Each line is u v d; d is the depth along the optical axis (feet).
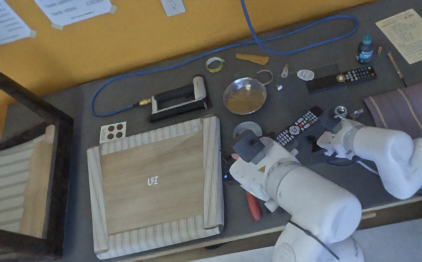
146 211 3.405
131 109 4.304
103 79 4.679
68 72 4.568
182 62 4.462
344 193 1.515
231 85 3.981
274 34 4.382
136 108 4.293
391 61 3.761
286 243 1.580
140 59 4.565
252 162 1.973
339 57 3.981
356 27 4.103
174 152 3.668
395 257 3.407
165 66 4.537
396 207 4.893
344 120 2.920
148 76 4.517
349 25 4.180
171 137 3.771
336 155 2.828
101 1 3.753
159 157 3.680
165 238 3.223
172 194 3.431
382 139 2.317
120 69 4.664
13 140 4.174
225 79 4.201
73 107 4.547
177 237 3.212
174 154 3.655
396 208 4.886
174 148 3.692
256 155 1.938
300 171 1.723
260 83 3.892
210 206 3.270
